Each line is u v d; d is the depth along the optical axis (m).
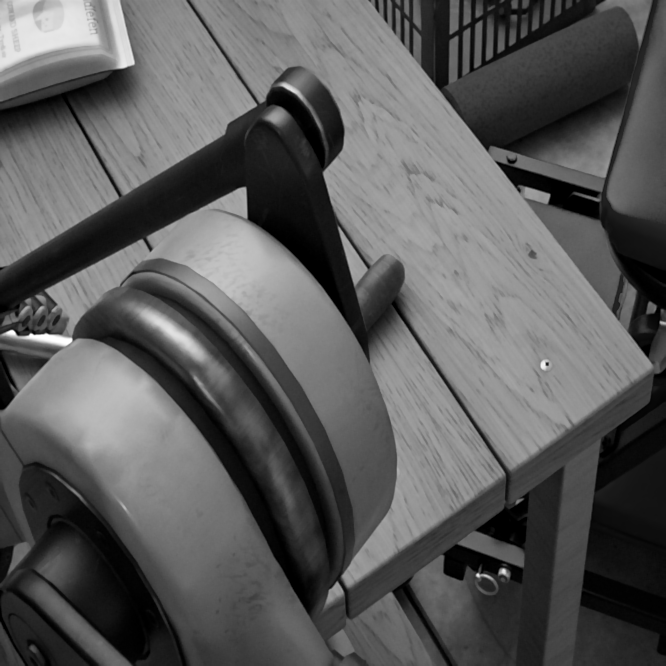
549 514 1.194
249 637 0.400
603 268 2.066
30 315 0.950
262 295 0.413
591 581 1.832
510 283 1.129
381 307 1.100
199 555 0.386
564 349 1.092
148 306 0.412
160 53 1.288
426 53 2.411
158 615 0.397
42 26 1.249
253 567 0.397
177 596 0.385
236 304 0.411
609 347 1.091
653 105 1.585
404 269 1.115
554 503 1.178
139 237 0.537
